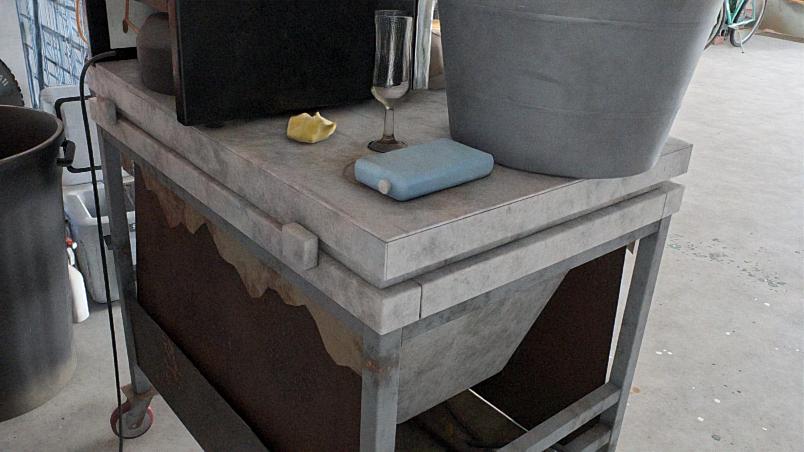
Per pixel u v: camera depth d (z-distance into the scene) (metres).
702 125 4.625
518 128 0.880
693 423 1.869
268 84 1.014
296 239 0.804
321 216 0.792
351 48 1.080
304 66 1.040
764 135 4.495
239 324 1.177
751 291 2.562
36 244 1.636
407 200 0.802
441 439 1.379
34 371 1.742
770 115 4.987
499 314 1.094
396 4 1.103
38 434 1.697
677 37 0.804
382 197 0.806
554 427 1.142
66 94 2.309
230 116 0.994
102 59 1.249
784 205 3.376
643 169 0.914
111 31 1.238
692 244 2.909
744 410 1.928
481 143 0.929
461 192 0.833
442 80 1.278
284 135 0.995
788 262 2.800
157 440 1.706
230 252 1.087
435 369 1.071
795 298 2.529
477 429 1.491
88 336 2.086
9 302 1.610
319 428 1.026
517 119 0.874
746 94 5.564
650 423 1.861
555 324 1.319
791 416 1.912
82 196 2.324
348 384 0.948
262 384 1.146
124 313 1.564
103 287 2.202
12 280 1.599
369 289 0.754
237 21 0.949
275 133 1.002
